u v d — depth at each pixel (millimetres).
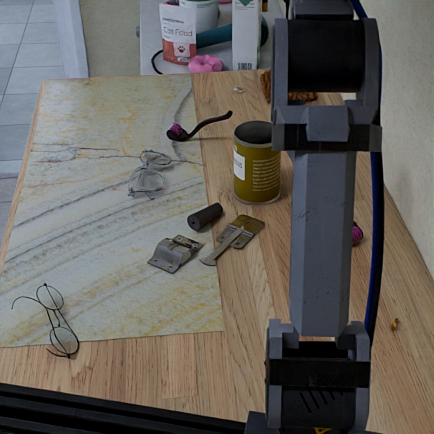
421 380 845
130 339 902
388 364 865
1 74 3664
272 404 599
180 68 1759
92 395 832
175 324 922
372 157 617
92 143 1293
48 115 1379
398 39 1073
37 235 1076
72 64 2579
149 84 1483
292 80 590
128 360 874
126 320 929
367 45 575
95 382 848
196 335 906
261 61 1786
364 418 599
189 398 827
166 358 876
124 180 1194
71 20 2481
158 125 1343
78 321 928
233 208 1127
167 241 1031
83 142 1296
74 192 1167
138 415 776
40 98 1439
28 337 907
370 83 571
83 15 2491
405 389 834
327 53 577
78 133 1322
